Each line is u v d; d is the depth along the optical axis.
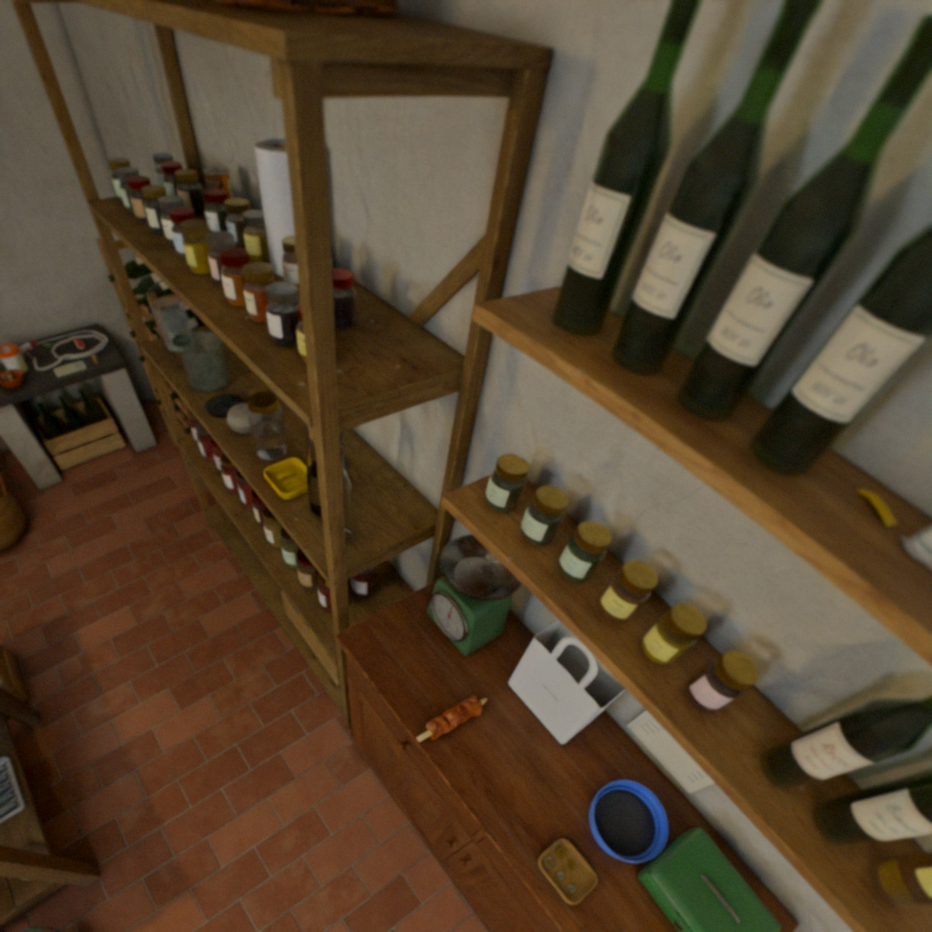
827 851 0.624
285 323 0.841
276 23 0.415
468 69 0.500
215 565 2.376
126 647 2.106
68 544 2.380
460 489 0.923
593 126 0.527
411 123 0.722
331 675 1.958
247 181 1.198
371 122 0.782
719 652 0.782
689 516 0.709
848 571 0.407
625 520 0.814
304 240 0.528
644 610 0.812
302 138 0.448
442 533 1.272
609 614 0.785
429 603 1.180
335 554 1.054
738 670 0.650
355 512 1.264
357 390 0.818
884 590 0.397
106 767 1.834
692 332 0.569
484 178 0.677
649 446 0.704
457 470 1.092
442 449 1.141
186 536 2.462
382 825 1.824
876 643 0.571
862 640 0.583
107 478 2.638
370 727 1.463
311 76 0.412
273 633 2.205
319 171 0.480
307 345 0.653
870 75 0.344
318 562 1.168
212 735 1.941
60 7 1.587
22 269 2.140
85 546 2.378
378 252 0.953
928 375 0.414
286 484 1.287
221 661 2.112
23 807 1.561
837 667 0.628
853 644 0.595
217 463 1.871
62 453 2.581
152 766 1.854
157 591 2.274
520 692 1.112
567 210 0.608
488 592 1.025
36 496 2.532
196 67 1.103
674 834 0.991
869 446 0.481
